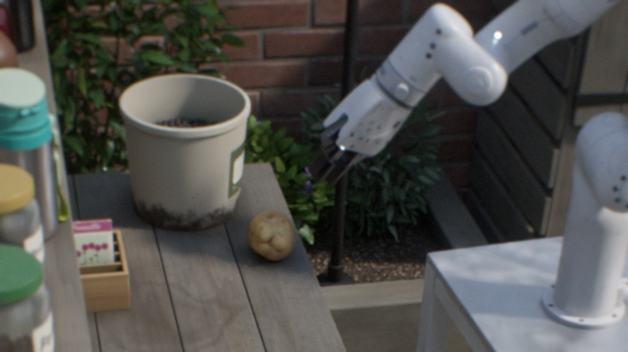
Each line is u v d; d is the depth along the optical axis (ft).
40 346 4.015
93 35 8.171
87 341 4.370
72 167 8.821
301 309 6.466
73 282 4.649
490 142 10.637
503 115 10.299
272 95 10.484
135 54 8.451
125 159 9.211
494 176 10.687
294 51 10.314
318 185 9.495
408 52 6.159
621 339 6.556
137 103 7.051
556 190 9.597
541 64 10.017
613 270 6.497
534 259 7.128
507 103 10.193
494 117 10.756
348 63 8.724
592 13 5.915
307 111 10.634
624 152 5.881
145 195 6.944
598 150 6.059
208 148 6.721
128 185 7.376
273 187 7.437
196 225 6.989
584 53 8.958
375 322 9.354
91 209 7.144
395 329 9.429
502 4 10.108
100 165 8.698
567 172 9.528
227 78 10.324
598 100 9.158
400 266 9.991
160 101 7.161
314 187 9.515
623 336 6.578
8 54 4.863
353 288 9.421
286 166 9.818
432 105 10.002
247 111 6.831
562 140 9.363
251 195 7.352
